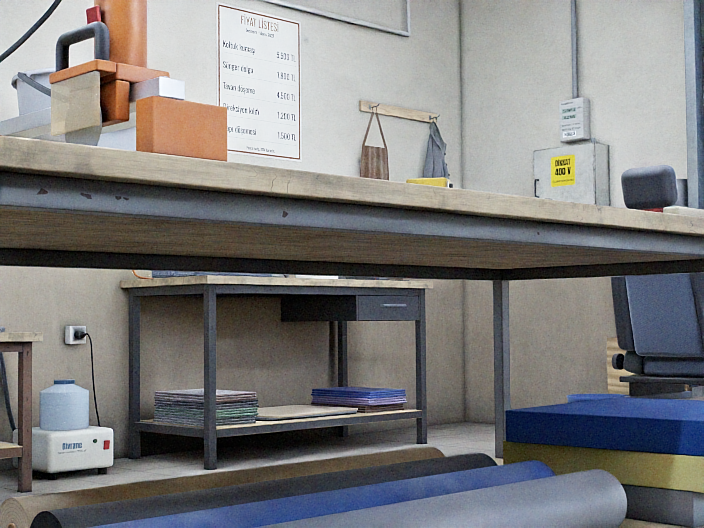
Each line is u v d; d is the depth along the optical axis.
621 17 6.536
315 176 1.605
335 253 2.919
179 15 5.830
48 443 4.704
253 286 5.223
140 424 5.397
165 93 1.442
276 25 6.288
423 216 1.807
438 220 1.831
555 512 2.262
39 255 2.657
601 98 6.618
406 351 6.924
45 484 4.599
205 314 5.056
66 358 5.296
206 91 5.932
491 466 2.560
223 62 6.016
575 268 3.658
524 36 7.031
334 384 6.490
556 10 6.863
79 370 5.341
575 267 3.658
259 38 6.198
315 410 5.725
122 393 5.501
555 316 6.809
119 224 2.017
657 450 2.604
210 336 5.039
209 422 5.017
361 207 1.709
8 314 5.100
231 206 1.535
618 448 2.670
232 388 5.973
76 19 5.405
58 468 4.722
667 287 4.542
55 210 1.365
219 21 6.008
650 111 6.384
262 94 6.197
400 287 5.872
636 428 2.641
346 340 6.460
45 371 5.217
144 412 5.585
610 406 2.974
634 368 4.776
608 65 6.590
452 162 7.298
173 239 2.386
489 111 7.213
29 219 1.907
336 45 6.610
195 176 1.458
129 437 5.461
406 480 2.345
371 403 5.853
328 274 3.305
